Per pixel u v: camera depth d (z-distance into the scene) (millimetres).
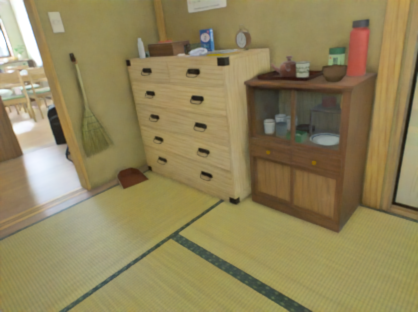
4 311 1265
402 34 1306
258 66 1732
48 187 2356
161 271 1393
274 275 1305
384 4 1322
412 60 1322
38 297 1319
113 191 2186
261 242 1512
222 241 1549
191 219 1760
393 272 1257
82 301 1275
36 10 1749
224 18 1935
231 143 1688
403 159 1568
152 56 2085
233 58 1551
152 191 2128
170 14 2260
